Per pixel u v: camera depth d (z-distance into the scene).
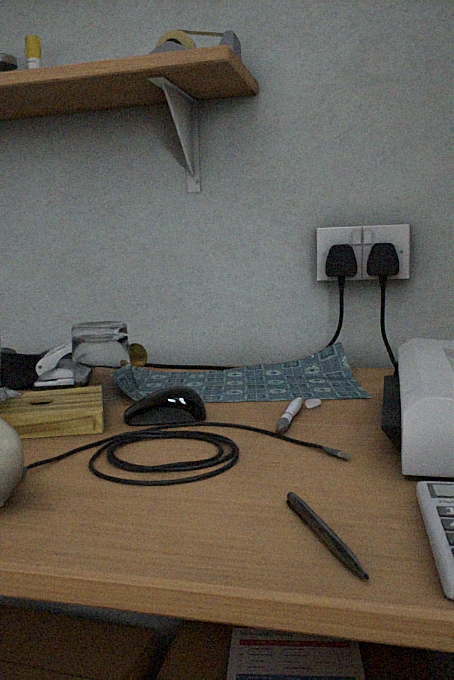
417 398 0.525
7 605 1.331
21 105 1.058
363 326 1.052
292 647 1.026
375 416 0.735
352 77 1.000
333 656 1.000
